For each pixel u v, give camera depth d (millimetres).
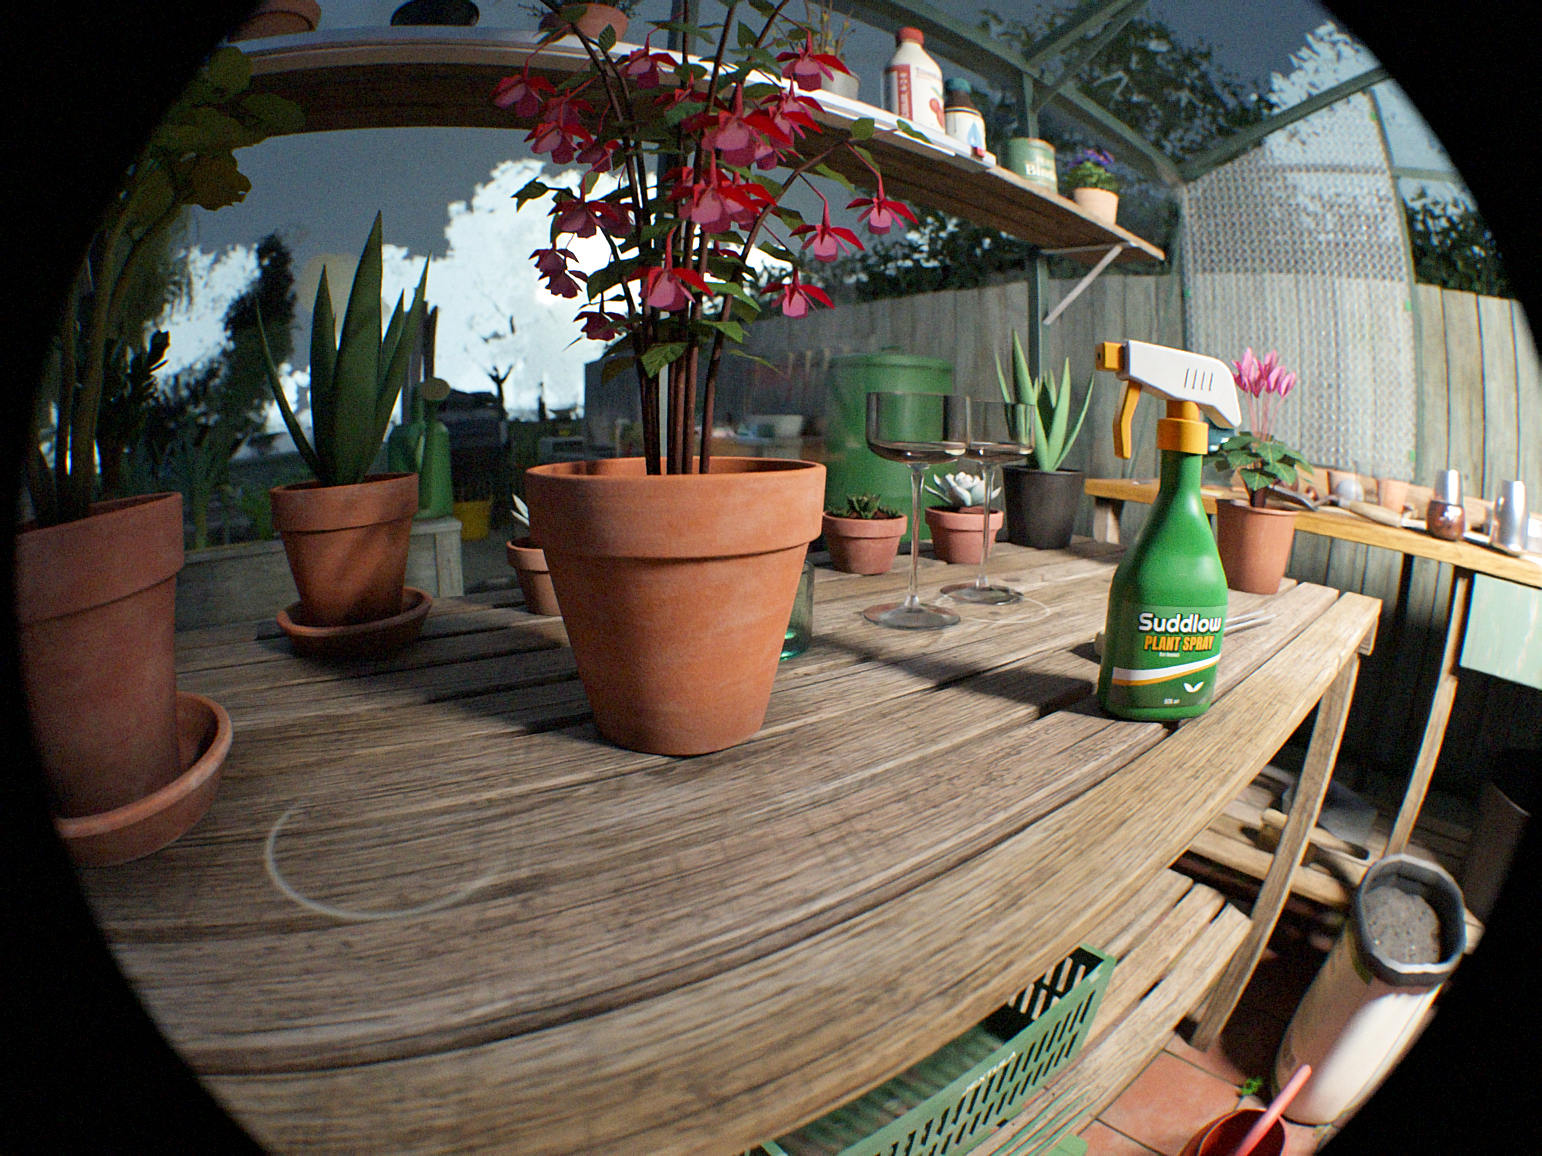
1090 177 1054
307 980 163
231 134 191
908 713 424
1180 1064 830
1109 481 1283
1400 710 1600
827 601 692
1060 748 369
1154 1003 690
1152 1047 616
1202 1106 719
